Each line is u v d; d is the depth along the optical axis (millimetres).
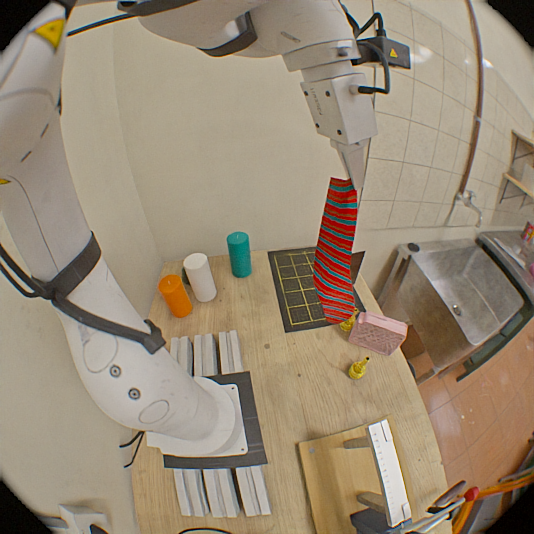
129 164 472
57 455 95
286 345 455
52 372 168
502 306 619
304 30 98
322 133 217
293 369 412
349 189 260
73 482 85
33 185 81
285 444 296
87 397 226
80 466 123
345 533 127
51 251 116
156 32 74
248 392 337
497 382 841
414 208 701
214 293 557
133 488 187
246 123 467
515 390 687
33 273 110
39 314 172
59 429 130
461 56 244
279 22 97
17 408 73
